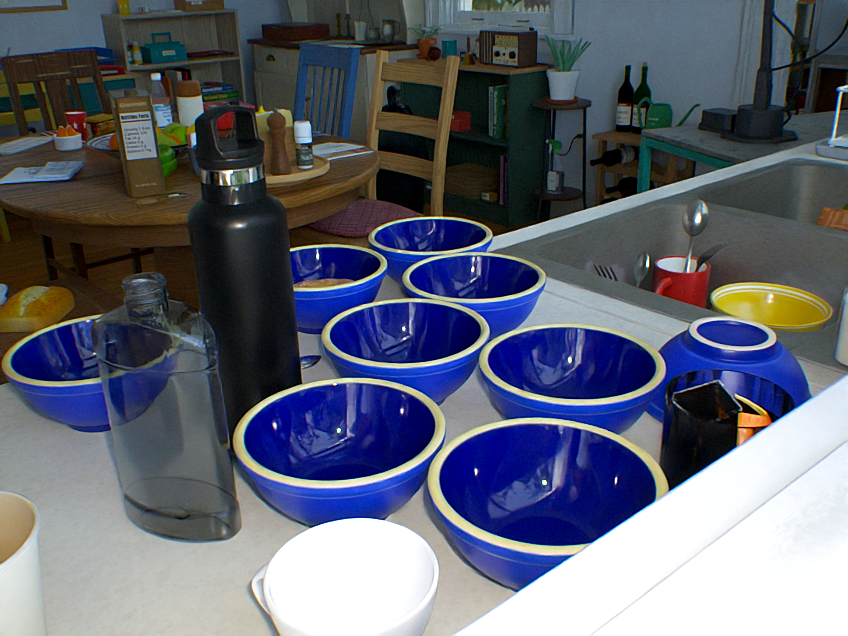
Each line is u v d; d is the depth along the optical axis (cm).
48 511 61.7
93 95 478.5
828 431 47.7
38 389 66.2
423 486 63.4
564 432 58.2
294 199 210.7
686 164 370.9
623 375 70.9
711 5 348.4
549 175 411.1
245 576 54.5
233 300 61.0
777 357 69.1
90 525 60.0
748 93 344.6
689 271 133.5
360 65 472.2
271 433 61.9
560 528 56.1
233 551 56.9
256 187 59.9
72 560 56.4
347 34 533.3
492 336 83.8
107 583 54.2
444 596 52.3
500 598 52.0
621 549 38.7
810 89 427.8
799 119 261.2
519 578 47.8
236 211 59.1
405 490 55.1
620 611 35.0
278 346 63.6
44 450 69.6
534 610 35.2
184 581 54.2
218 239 59.2
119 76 483.1
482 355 68.4
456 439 56.4
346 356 69.0
